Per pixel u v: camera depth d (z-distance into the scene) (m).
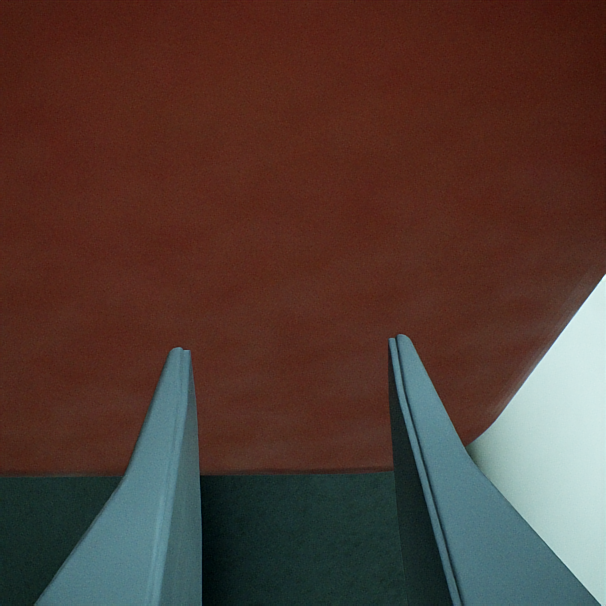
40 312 0.284
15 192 0.248
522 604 0.150
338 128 0.243
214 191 0.255
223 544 0.949
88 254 0.268
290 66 0.227
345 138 0.245
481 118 0.245
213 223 0.264
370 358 0.318
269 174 0.252
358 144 0.247
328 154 0.249
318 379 0.324
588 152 0.257
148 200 0.255
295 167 0.251
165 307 0.288
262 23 0.218
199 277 0.280
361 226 0.270
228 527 0.953
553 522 0.374
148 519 0.164
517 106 0.243
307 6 0.215
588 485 0.373
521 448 0.390
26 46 0.216
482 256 0.285
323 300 0.293
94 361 0.304
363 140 0.247
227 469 0.362
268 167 0.250
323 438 0.352
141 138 0.239
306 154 0.248
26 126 0.233
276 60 0.225
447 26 0.223
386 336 0.310
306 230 0.269
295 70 0.228
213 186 0.253
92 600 0.154
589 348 0.392
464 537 0.159
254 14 0.216
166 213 0.259
